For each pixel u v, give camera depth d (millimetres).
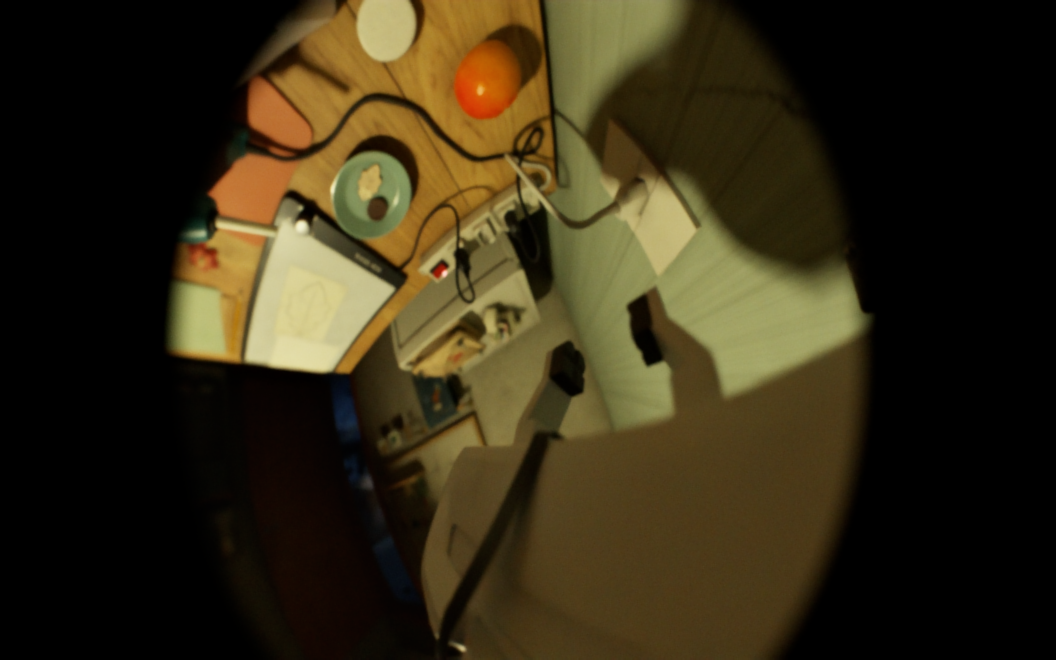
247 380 567
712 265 95
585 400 805
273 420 740
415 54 73
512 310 618
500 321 591
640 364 307
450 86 113
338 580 749
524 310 667
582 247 369
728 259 78
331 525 939
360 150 112
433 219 249
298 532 639
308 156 74
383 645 771
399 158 148
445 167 191
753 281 63
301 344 218
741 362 89
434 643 854
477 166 213
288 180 73
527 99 154
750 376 81
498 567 51
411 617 914
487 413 895
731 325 92
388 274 267
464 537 74
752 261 59
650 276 189
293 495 722
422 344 444
